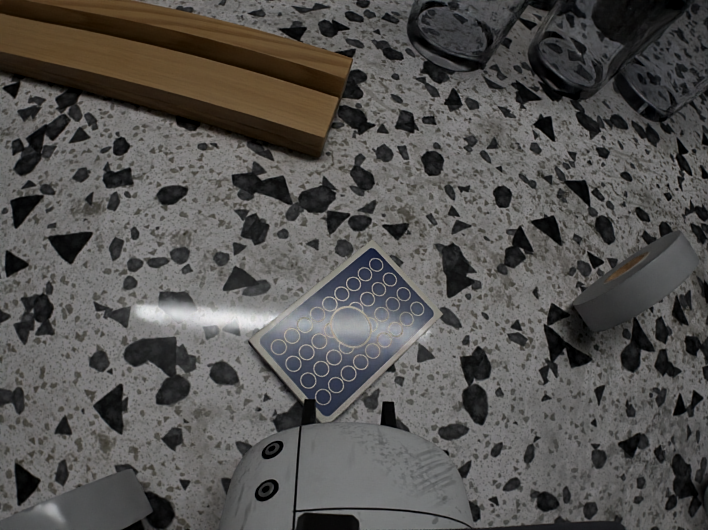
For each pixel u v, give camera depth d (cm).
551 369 24.9
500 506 21.4
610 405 24.9
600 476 23.1
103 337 20.3
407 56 31.6
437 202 27.3
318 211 25.3
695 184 34.8
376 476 11.1
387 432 12.9
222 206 24.2
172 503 18.3
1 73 24.0
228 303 22.3
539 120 32.3
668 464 24.3
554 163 31.0
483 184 28.7
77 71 23.1
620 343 26.7
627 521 22.4
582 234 29.1
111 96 24.8
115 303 21.0
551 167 30.7
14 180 21.9
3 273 20.0
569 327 26.2
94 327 20.3
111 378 19.7
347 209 25.8
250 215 24.3
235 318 22.2
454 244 26.5
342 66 25.8
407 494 10.8
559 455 23.1
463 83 31.8
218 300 22.3
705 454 25.2
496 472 22.1
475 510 21.1
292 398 21.4
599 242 29.3
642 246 30.2
